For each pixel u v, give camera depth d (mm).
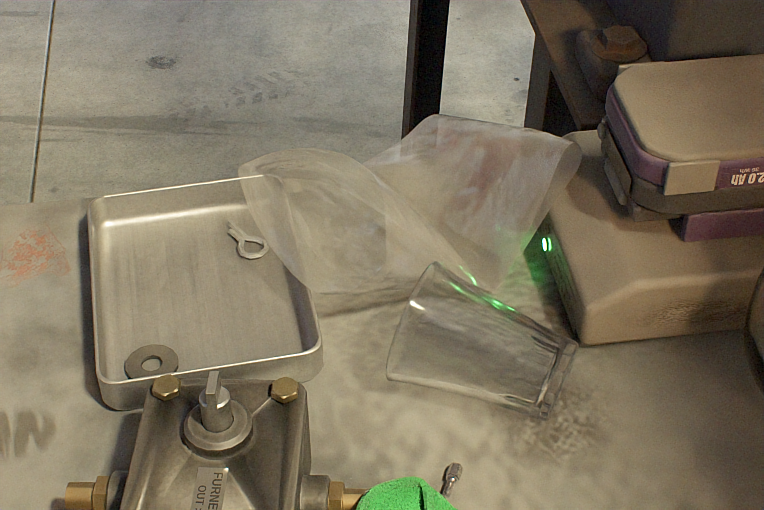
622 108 587
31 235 668
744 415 570
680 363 595
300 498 497
